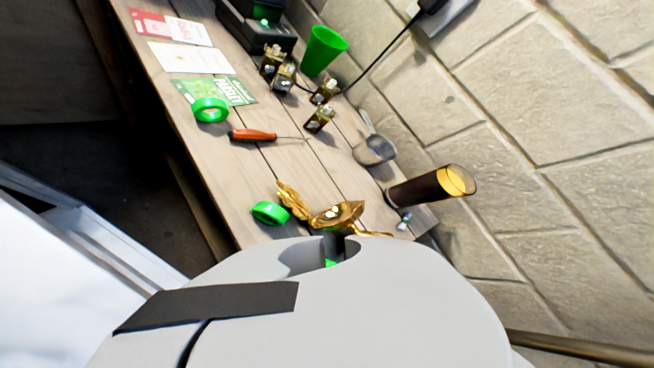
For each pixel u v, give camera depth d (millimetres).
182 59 375
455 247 482
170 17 410
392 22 415
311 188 371
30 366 178
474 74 351
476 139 380
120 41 545
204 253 917
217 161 318
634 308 310
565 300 366
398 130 485
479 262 453
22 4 514
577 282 346
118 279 226
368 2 436
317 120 400
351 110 537
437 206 479
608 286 322
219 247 765
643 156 260
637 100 250
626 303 314
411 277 50
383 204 430
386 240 92
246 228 291
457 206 446
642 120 252
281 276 54
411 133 465
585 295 345
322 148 428
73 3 545
